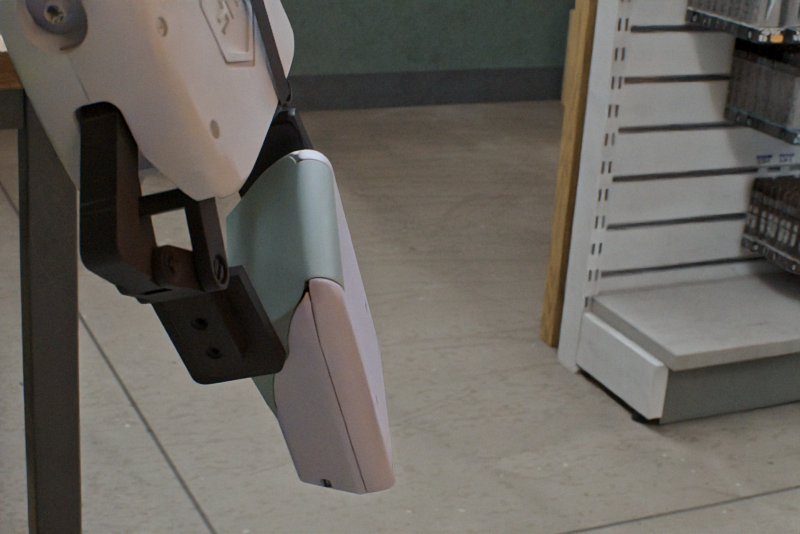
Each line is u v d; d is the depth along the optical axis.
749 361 2.503
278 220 0.485
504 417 2.462
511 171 3.822
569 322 2.649
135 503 2.112
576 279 2.614
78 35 0.402
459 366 2.645
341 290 0.460
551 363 2.685
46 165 1.115
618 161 2.543
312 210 0.477
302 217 0.476
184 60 0.405
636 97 2.512
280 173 0.498
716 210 2.675
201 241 0.429
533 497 2.211
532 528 2.124
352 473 0.512
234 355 0.451
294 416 0.494
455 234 3.323
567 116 2.626
